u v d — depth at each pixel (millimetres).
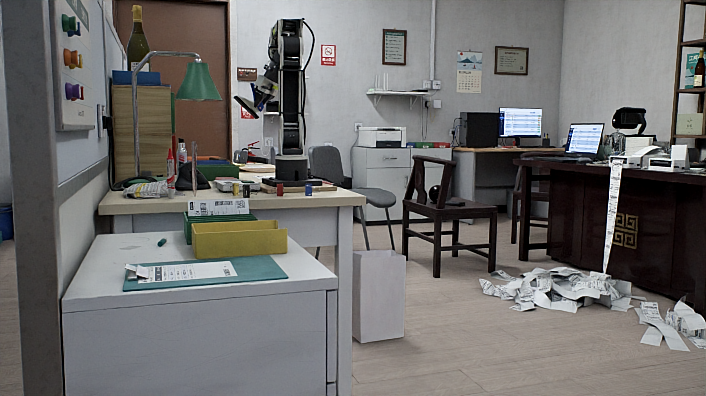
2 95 4759
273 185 1595
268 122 5496
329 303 918
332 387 936
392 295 2528
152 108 1826
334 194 1536
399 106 5917
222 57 5381
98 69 1492
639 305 3080
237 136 5403
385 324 2534
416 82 5949
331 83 5655
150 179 1647
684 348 2480
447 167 3571
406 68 5895
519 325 2747
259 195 1500
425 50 5942
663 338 2597
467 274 3699
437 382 2122
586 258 3770
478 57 6146
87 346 805
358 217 5659
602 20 5891
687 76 4773
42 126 757
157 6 5151
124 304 815
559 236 4018
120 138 1806
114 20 4957
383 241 4755
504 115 6080
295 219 1482
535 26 6336
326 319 923
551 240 4101
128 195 1455
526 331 2666
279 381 903
